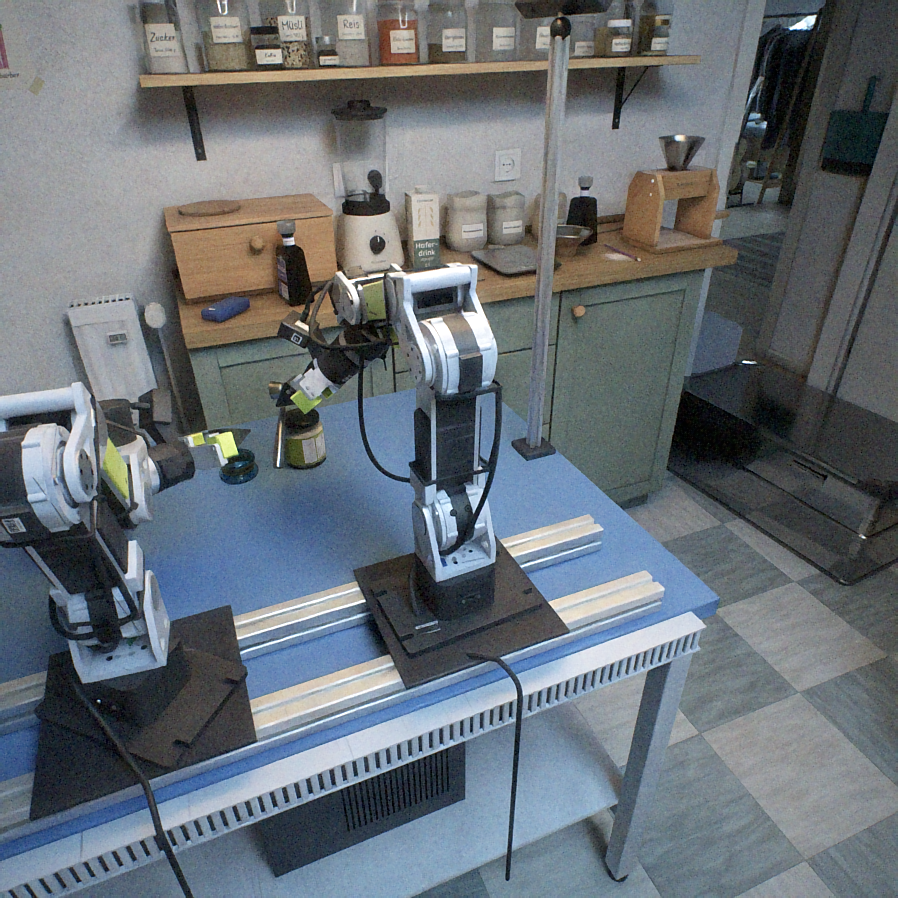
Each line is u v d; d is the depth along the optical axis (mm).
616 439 2012
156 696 661
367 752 692
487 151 1854
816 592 1913
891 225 2559
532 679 766
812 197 2901
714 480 2285
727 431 2176
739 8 1915
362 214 1637
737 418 2112
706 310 3938
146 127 1536
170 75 1337
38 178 1510
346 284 771
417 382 636
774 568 2005
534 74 1796
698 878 1269
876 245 2607
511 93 1799
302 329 864
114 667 642
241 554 968
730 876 1270
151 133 1545
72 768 633
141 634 641
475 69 1537
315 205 1562
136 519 673
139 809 646
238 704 690
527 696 753
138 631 627
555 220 972
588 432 1955
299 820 1022
